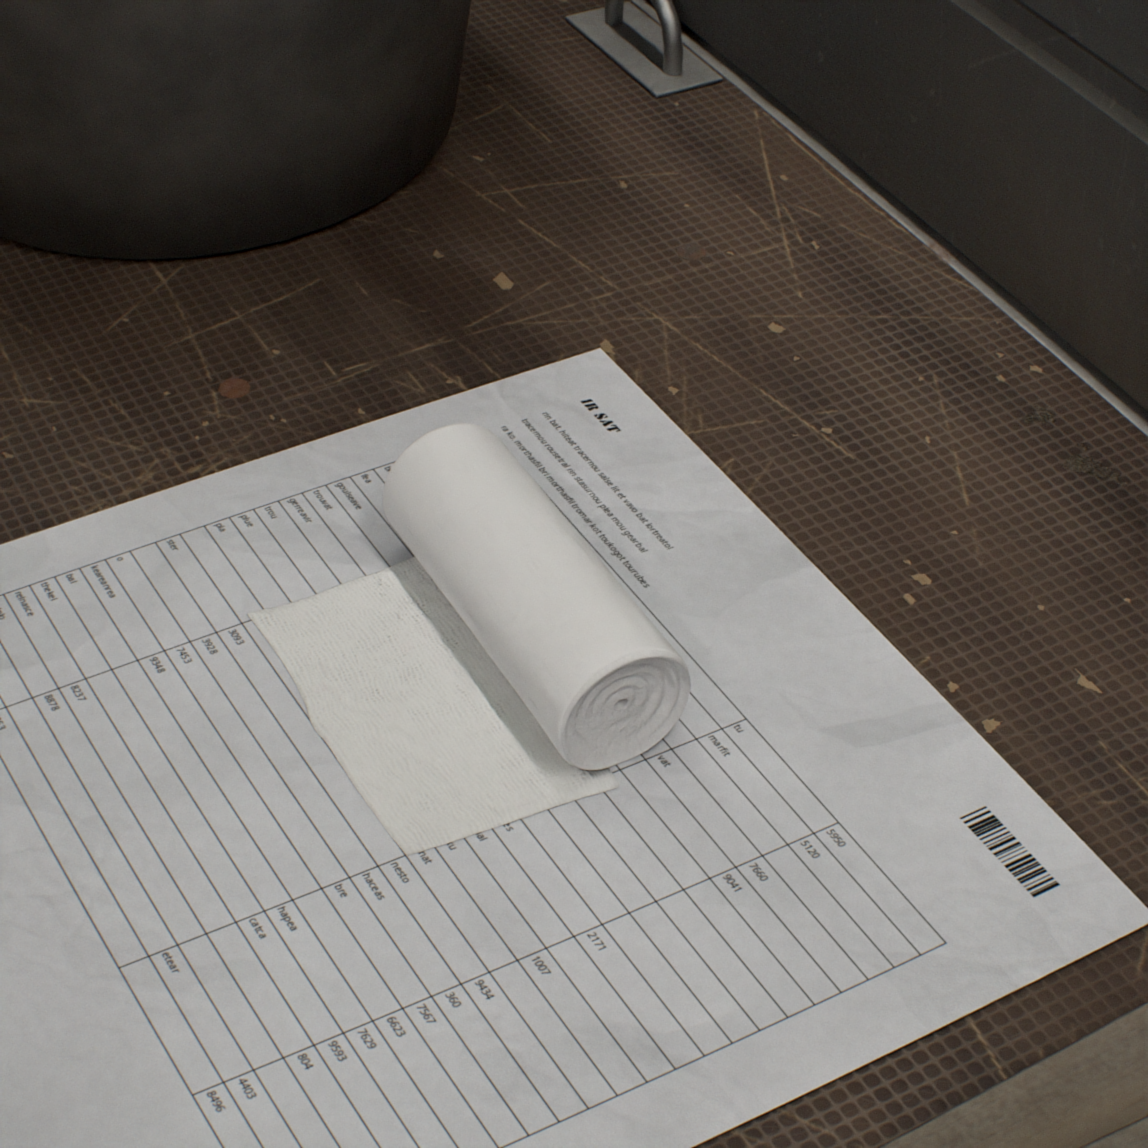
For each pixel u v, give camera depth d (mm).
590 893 652
